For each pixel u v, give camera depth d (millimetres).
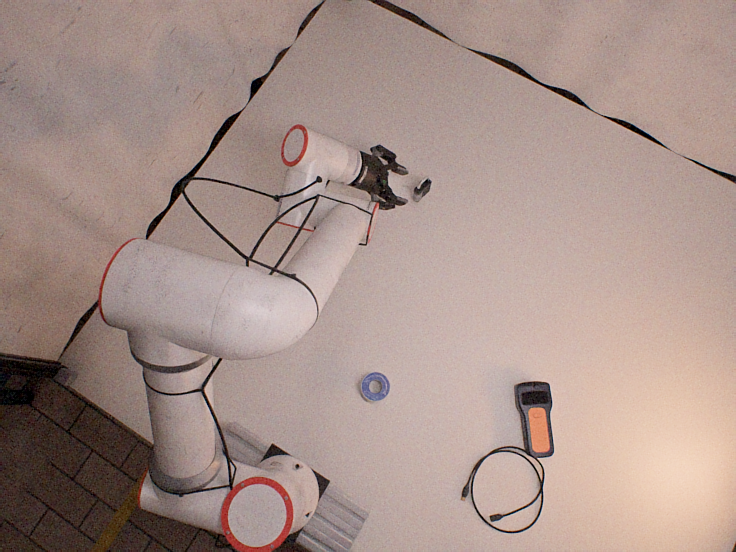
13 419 1987
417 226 1208
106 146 952
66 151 887
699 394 1104
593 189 1225
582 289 1165
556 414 1098
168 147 1130
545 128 1267
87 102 875
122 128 985
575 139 1259
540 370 1121
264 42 1234
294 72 1317
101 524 1889
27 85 748
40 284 987
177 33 976
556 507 1052
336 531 1013
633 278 1170
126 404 1116
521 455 1074
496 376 1120
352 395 1114
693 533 1035
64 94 817
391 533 1045
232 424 1063
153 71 960
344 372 1127
